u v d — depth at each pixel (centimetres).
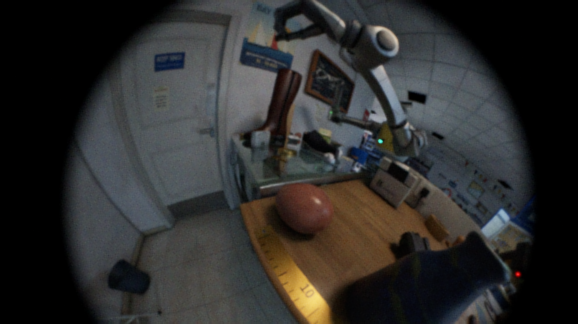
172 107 29.2
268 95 66.6
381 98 15.9
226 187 104.0
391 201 26.4
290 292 7.8
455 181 182.2
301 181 21.5
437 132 141.9
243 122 73.7
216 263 72.2
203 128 59.8
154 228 56.7
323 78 39.8
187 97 32.7
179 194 75.5
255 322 45.1
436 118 99.1
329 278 9.5
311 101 90.6
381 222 18.9
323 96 85.8
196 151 68.0
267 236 12.3
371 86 14.9
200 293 46.3
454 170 176.3
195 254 69.1
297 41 30.9
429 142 240.7
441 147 188.7
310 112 101.1
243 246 94.9
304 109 95.0
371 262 11.4
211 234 92.4
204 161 79.5
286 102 40.7
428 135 202.3
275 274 9.0
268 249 11.0
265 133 35.0
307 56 46.4
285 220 11.6
